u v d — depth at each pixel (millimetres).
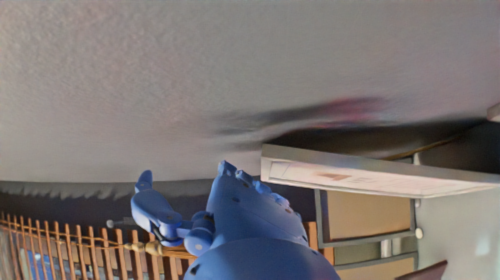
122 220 649
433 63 110
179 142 239
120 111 146
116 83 110
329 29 86
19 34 59
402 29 83
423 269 332
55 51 75
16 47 64
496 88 143
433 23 77
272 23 81
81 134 184
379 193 425
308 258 100
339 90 143
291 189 659
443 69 116
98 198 663
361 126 234
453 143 342
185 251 529
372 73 122
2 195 665
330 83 133
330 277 90
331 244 500
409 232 457
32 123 144
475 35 80
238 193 180
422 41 91
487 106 194
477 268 247
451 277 309
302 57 105
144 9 67
